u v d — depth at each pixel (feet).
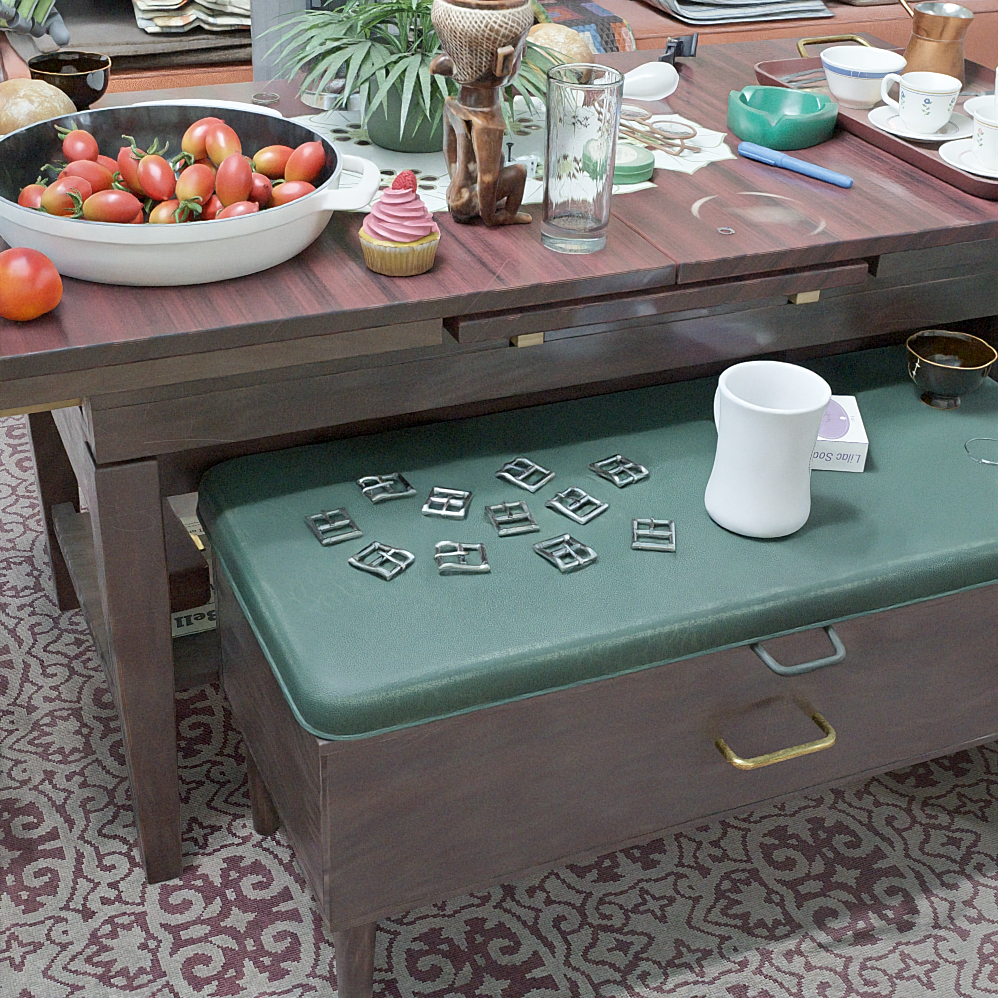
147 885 4.820
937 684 4.456
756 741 4.255
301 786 3.959
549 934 4.714
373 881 3.919
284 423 4.142
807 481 4.103
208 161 4.486
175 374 3.815
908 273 4.773
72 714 5.505
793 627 4.019
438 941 4.672
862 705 4.364
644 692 3.973
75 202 4.039
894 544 4.157
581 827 4.139
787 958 4.670
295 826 4.119
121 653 4.304
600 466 4.399
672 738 4.107
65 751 5.336
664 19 8.630
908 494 4.360
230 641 4.512
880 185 4.856
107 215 4.010
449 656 3.663
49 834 4.992
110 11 7.778
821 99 5.263
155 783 4.604
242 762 5.324
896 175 4.943
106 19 7.652
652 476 4.380
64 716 5.494
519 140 5.082
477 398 4.355
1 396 3.660
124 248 3.848
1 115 4.664
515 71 4.224
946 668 4.435
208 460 4.486
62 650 5.819
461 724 3.766
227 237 3.891
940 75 5.241
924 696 4.459
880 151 5.142
